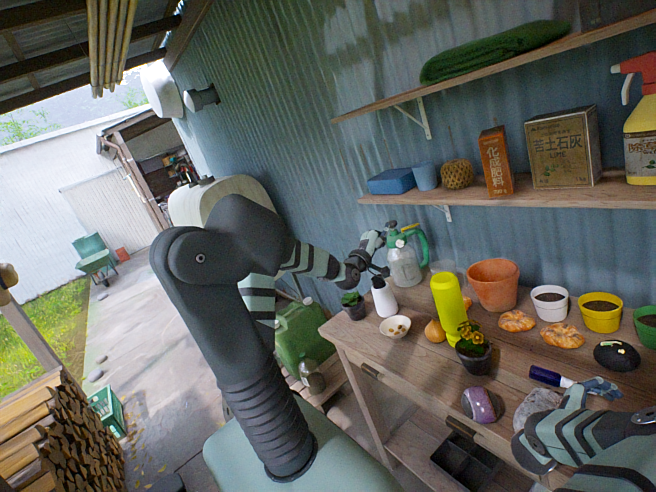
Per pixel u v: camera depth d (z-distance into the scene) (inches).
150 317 171.00
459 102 42.43
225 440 18.57
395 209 60.31
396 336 44.94
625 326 35.26
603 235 36.88
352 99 56.19
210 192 83.51
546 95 34.58
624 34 28.65
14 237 297.56
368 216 68.57
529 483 47.16
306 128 71.30
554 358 34.79
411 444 58.01
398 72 47.12
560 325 36.84
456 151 46.21
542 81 34.24
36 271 307.59
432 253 58.27
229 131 103.68
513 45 28.01
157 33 90.18
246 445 17.77
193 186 100.05
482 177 42.58
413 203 44.41
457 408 33.54
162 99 121.09
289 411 14.78
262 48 70.24
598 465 13.91
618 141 31.90
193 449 82.94
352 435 71.22
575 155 30.11
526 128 32.06
